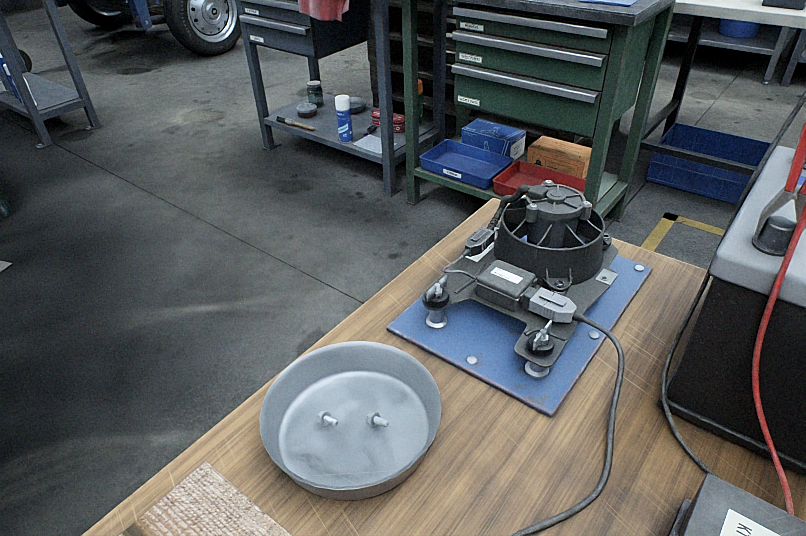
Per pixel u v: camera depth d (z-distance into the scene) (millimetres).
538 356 500
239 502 437
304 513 429
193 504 437
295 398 510
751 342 412
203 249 2202
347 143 2519
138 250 2210
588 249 562
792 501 424
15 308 1955
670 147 2266
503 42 1750
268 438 450
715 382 448
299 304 1925
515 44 1729
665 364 495
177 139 3023
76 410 1593
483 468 455
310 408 504
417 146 2271
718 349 432
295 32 2295
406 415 495
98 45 4490
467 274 566
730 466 449
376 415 484
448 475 451
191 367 1710
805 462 434
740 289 397
